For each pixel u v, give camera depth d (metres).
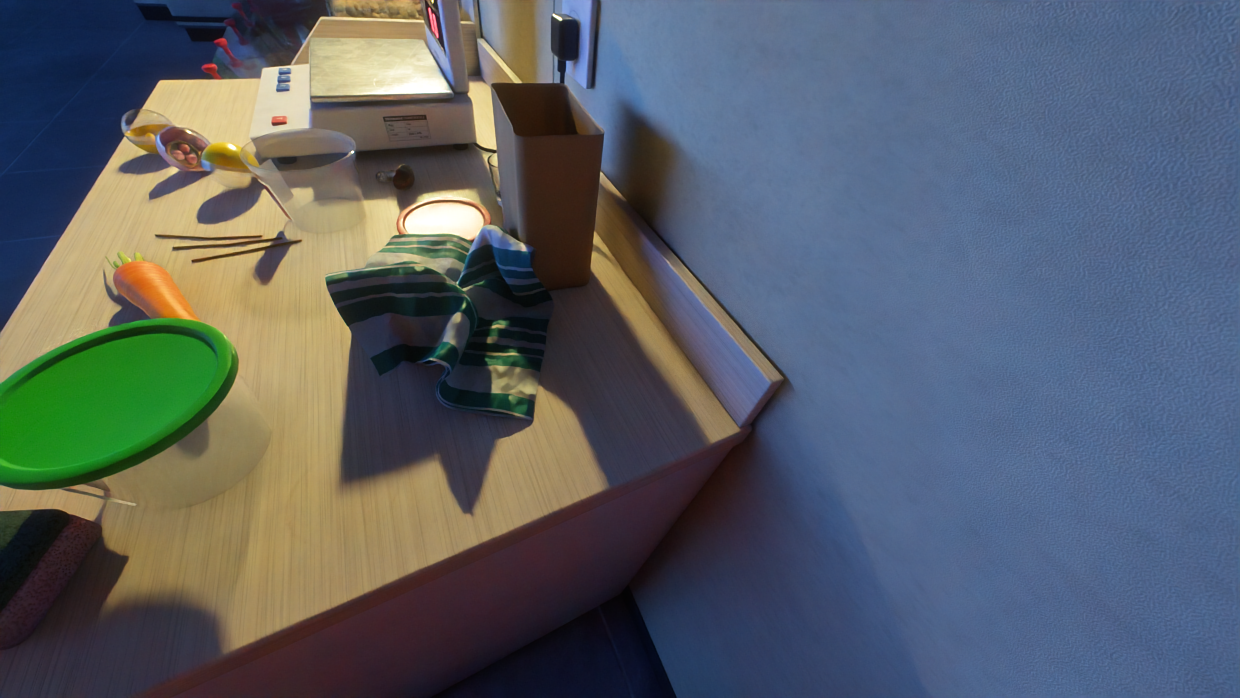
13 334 0.342
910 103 0.196
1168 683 0.166
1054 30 0.149
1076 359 0.166
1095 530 0.174
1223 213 0.128
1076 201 0.155
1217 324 0.134
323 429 0.317
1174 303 0.141
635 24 0.377
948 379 0.212
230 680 0.264
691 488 0.457
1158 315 0.144
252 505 0.276
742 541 0.436
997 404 0.195
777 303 0.305
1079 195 0.154
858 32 0.209
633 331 0.426
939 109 0.186
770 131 0.272
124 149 0.548
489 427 0.334
